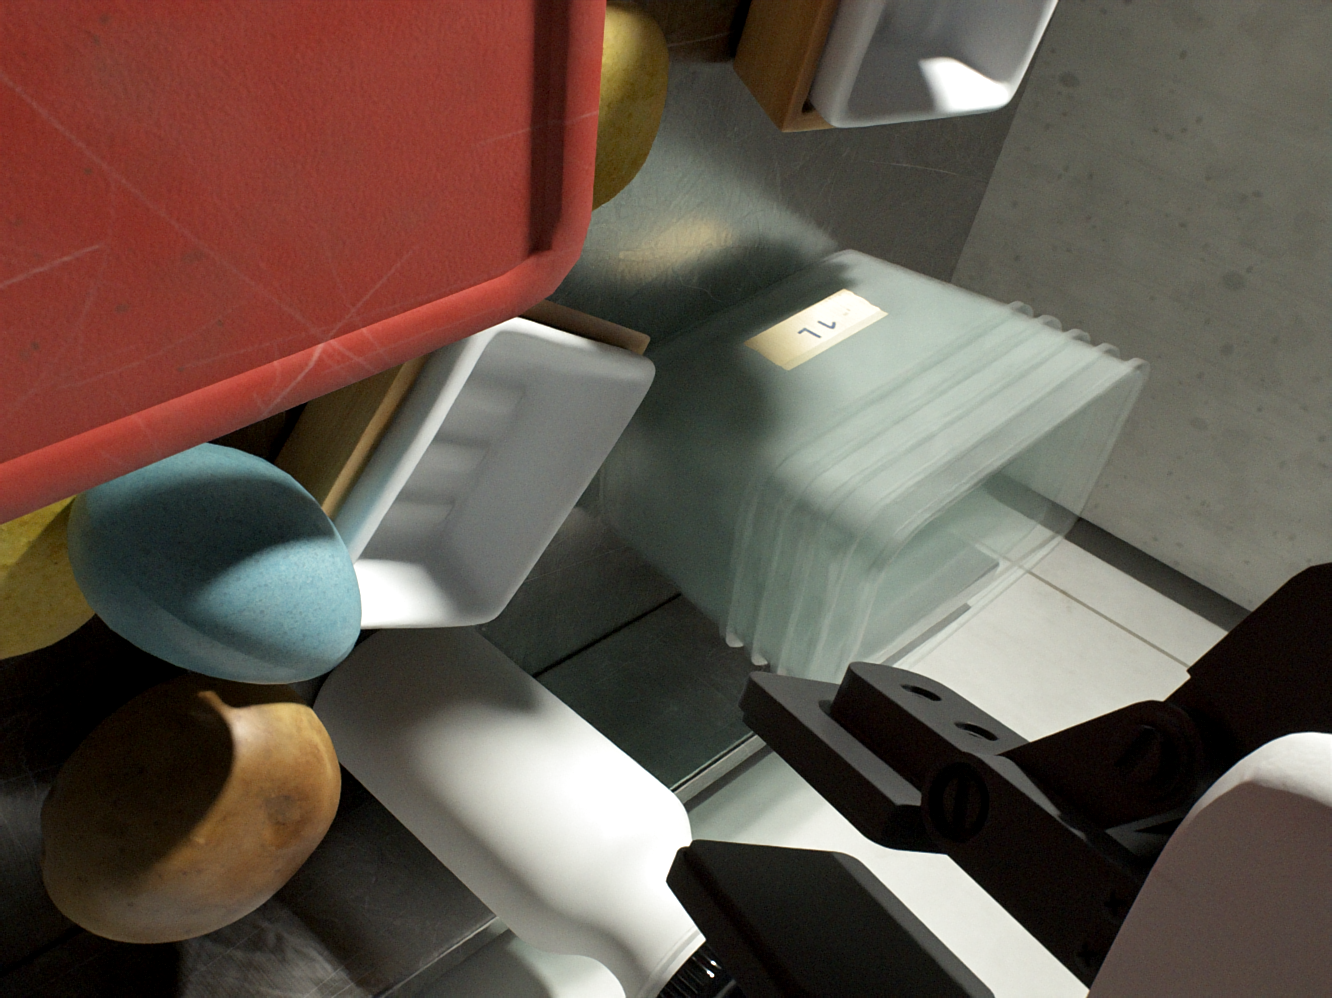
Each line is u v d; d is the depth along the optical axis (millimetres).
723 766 548
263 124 208
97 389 216
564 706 446
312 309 240
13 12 170
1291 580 112
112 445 223
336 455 335
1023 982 517
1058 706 655
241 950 436
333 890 460
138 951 430
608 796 403
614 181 378
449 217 251
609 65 345
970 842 128
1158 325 677
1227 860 94
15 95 177
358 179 229
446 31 223
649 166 402
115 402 221
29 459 215
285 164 216
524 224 269
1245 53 589
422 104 229
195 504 285
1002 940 532
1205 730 115
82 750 350
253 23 196
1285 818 91
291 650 299
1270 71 585
